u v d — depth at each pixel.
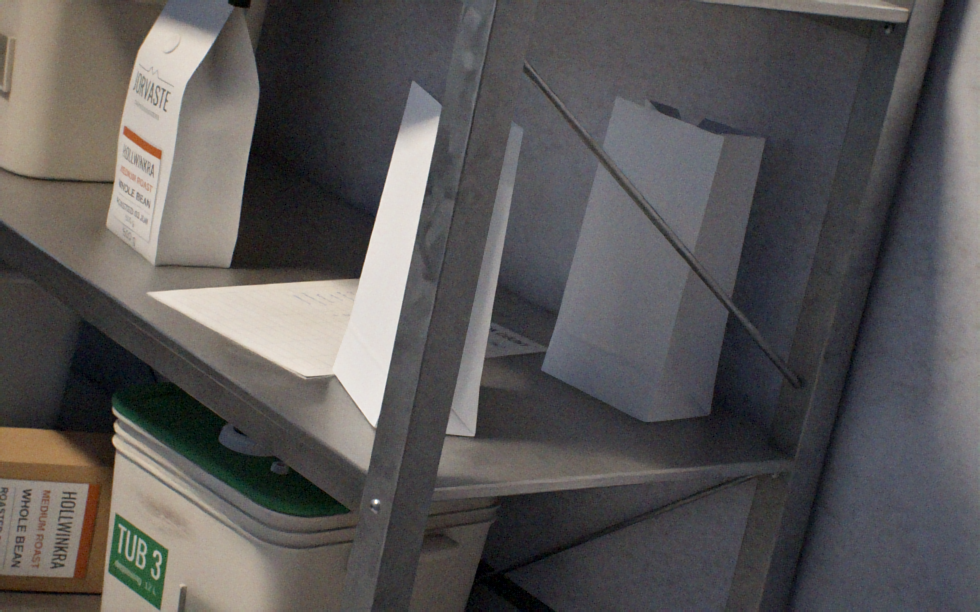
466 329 1.558
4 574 2.158
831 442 1.865
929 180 1.781
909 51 1.746
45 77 2.159
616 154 1.873
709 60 1.971
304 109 2.460
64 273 1.941
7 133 2.188
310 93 2.451
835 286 1.795
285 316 1.920
